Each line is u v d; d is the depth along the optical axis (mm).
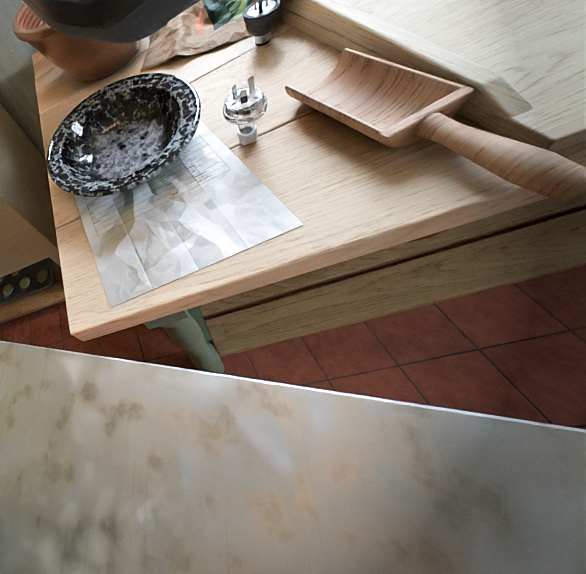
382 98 317
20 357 337
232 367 913
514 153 225
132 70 590
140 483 229
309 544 176
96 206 450
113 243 400
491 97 254
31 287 1281
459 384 690
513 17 285
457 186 257
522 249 636
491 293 736
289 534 182
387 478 175
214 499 205
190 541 201
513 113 247
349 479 181
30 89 990
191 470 218
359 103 331
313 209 303
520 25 279
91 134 523
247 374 887
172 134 429
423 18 329
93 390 280
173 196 392
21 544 246
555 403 618
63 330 1260
